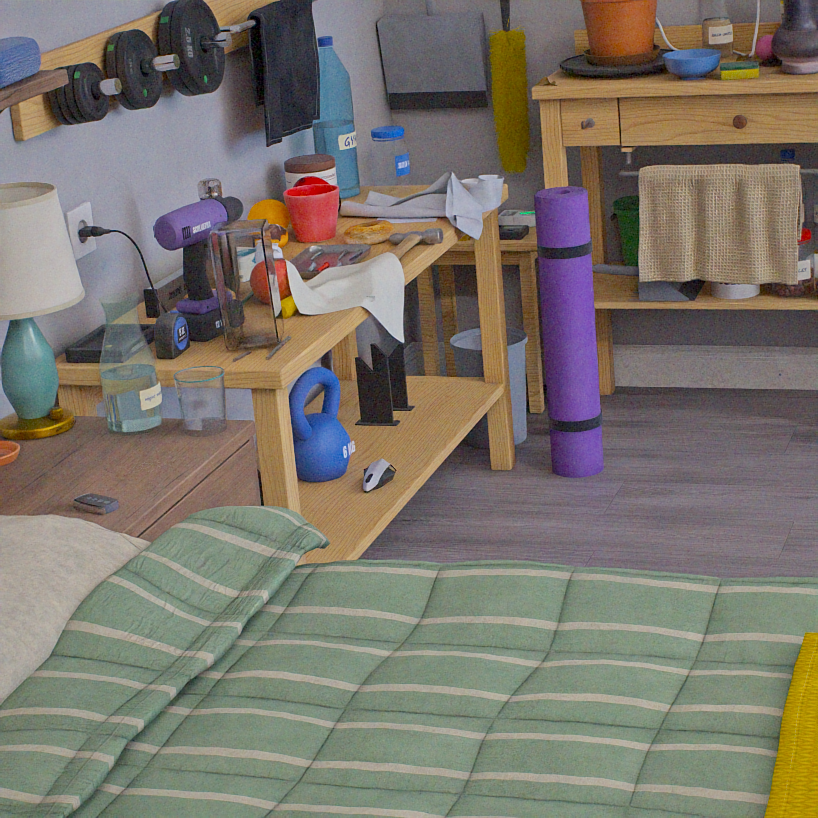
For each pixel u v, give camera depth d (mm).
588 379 4478
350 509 3900
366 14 4911
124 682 2290
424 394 4523
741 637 2340
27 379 3201
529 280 4861
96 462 3089
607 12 4530
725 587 2443
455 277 5177
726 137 4452
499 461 4615
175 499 2956
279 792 2098
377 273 3768
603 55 4580
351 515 3870
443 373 5253
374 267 3785
